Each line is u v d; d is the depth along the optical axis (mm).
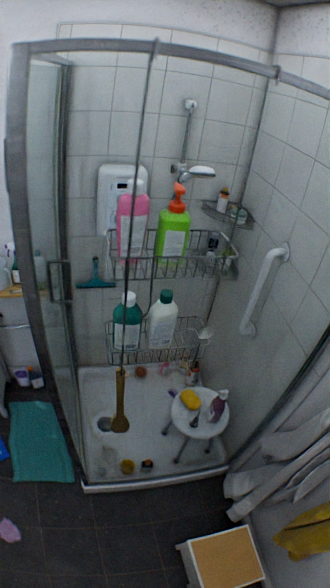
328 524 647
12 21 728
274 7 866
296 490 821
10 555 1025
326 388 943
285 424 1172
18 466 1523
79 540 1238
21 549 1084
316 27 718
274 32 964
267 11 883
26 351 1912
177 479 1560
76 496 1469
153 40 335
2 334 1772
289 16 832
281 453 920
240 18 910
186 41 966
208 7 863
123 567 1141
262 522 1234
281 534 917
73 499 1449
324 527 653
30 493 1408
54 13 764
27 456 1597
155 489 1593
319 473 745
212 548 987
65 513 1362
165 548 1276
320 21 683
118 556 1197
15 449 1610
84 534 1277
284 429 1175
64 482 1519
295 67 912
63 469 1587
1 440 1627
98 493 1515
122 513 1434
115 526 1358
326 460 754
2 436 1663
